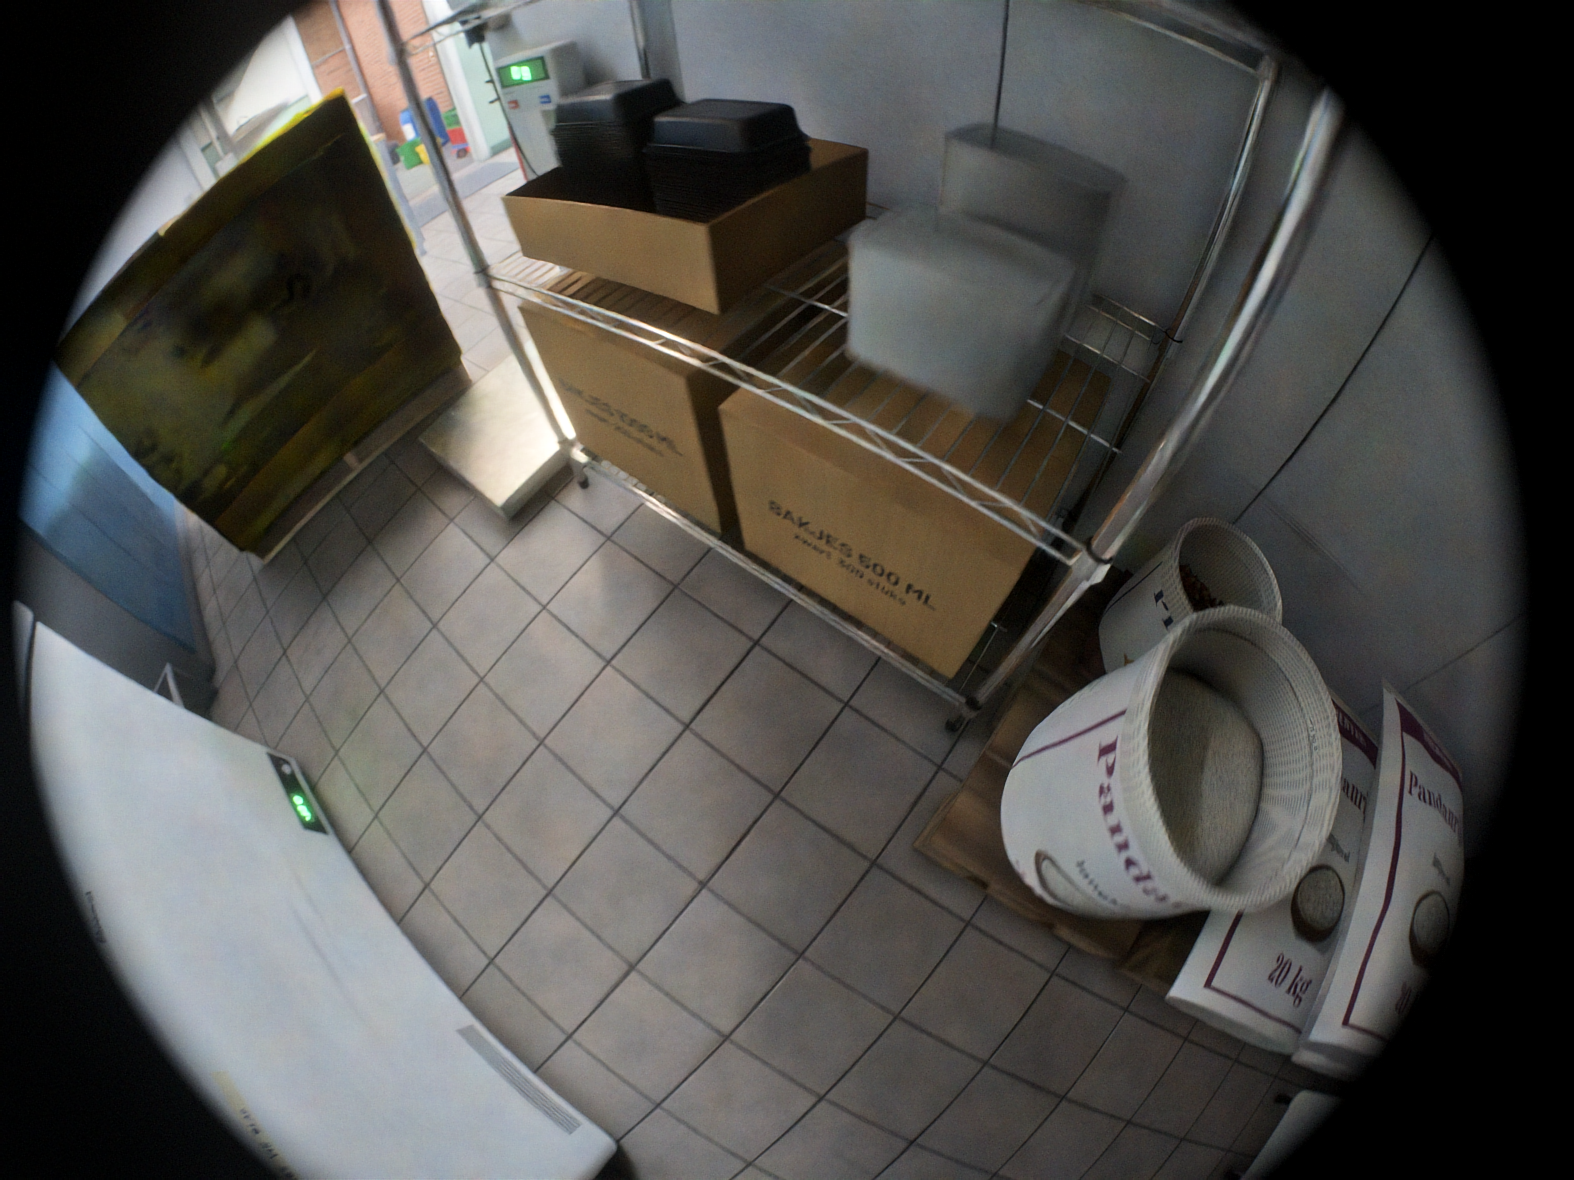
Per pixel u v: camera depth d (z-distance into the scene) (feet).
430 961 2.616
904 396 2.171
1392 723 1.684
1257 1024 1.337
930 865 2.829
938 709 3.224
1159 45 0.872
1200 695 1.745
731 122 1.497
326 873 2.385
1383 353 1.069
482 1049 2.101
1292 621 2.387
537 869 2.915
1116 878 1.474
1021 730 2.665
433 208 7.928
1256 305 0.606
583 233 1.942
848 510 2.188
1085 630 2.948
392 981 2.055
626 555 3.818
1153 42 0.877
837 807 3.016
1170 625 2.099
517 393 4.318
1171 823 1.555
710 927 2.750
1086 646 2.747
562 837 3.002
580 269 2.175
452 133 9.005
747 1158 2.051
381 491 4.340
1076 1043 2.211
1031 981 2.450
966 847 2.435
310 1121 0.782
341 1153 0.754
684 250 1.729
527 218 2.046
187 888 1.185
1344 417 1.430
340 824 3.015
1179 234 1.515
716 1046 2.424
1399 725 1.635
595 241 1.948
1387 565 1.602
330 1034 1.311
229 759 2.249
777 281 2.439
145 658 2.748
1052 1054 2.205
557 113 1.767
